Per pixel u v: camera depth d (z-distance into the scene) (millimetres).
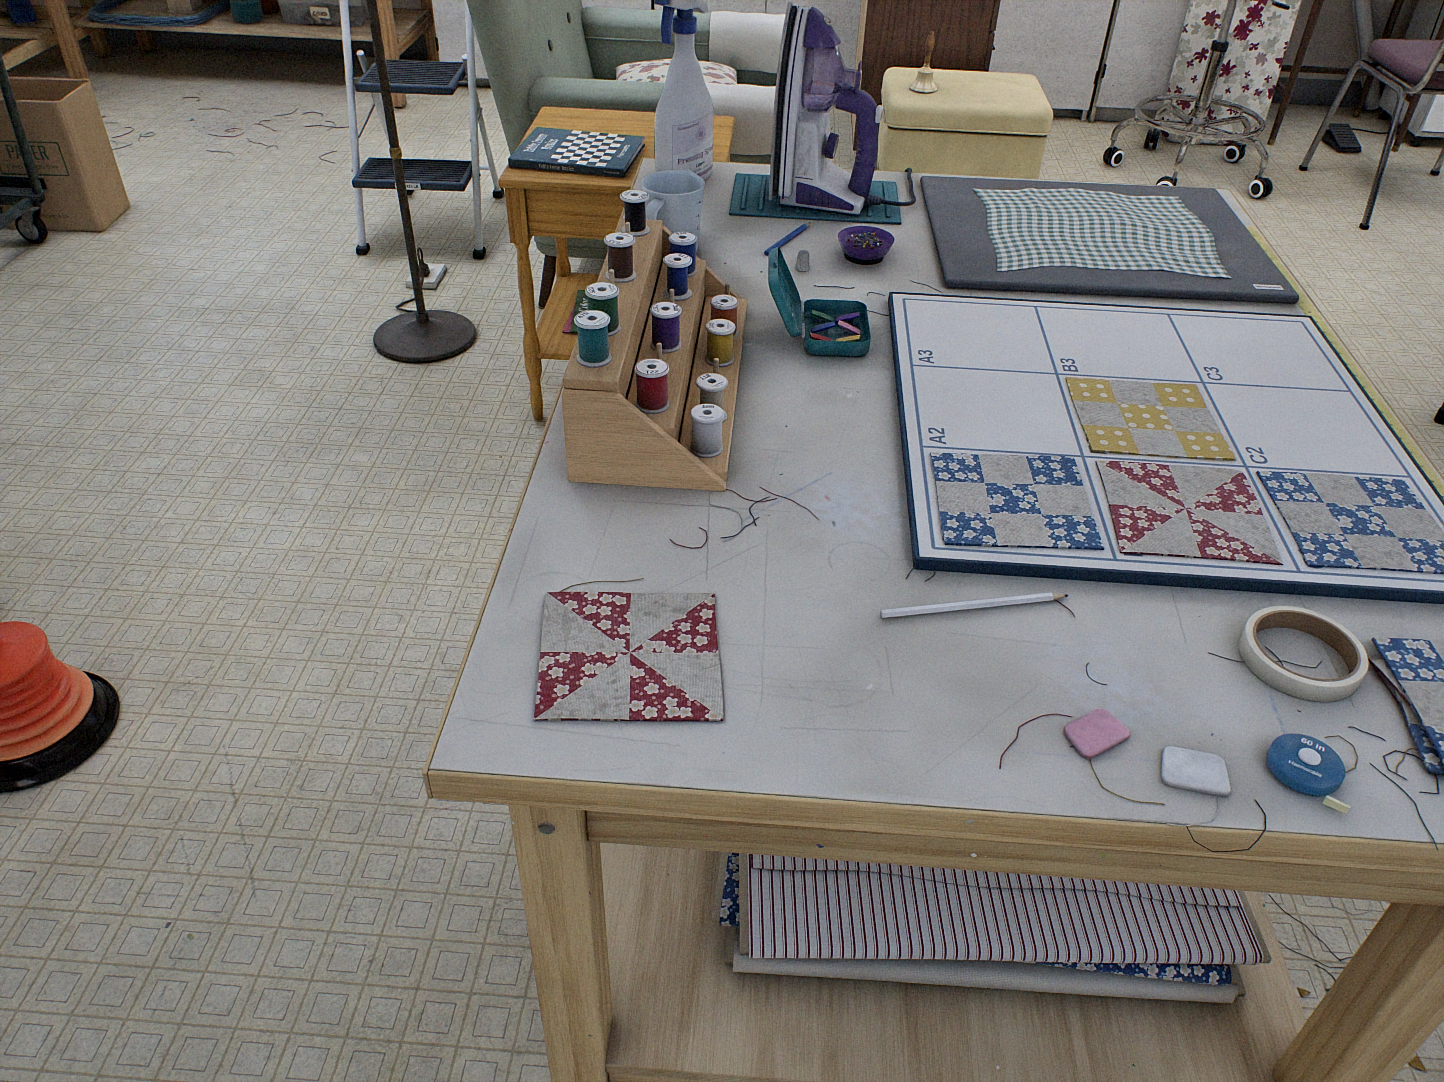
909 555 980
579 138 2334
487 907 1590
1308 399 1184
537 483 1047
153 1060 1408
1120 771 798
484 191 3617
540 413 2564
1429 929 917
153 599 2069
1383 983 977
